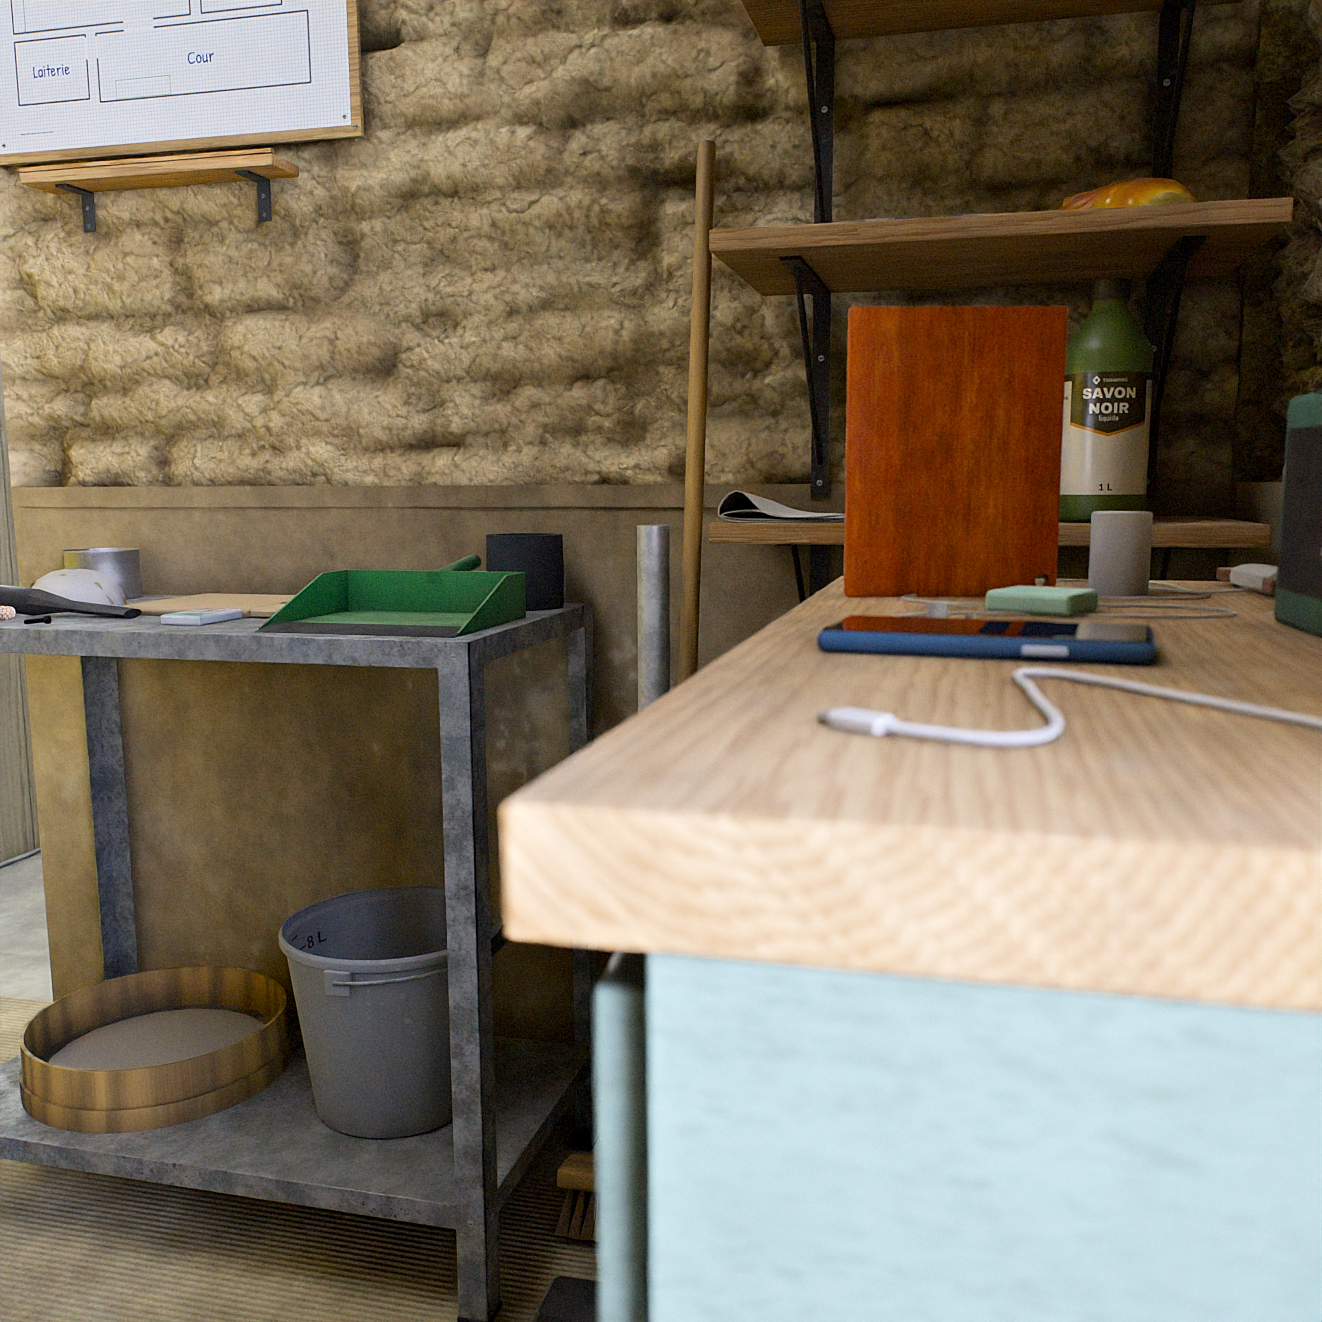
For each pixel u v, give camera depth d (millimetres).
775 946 309
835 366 1586
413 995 1475
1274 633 669
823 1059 313
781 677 526
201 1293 1448
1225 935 282
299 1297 1441
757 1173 322
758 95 1561
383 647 1305
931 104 1510
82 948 1988
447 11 1641
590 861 319
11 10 1769
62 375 1875
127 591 1768
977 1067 303
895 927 301
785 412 1624
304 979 1495
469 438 1719
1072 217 1177
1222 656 582
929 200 1531
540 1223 1584
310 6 1658
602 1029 339
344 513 1765
